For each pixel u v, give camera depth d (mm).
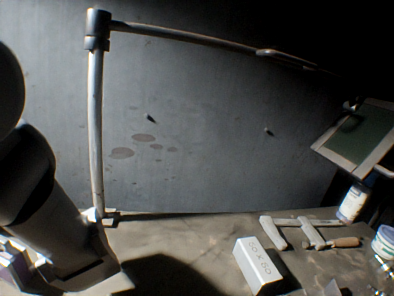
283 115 571
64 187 527
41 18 353
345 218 582
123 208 594
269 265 347
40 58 386
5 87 94
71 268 200
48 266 186
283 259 422
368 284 361
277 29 464
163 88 475
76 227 189
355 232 539
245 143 584
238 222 528
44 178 164
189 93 492
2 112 95
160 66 452
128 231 433
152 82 464
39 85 409
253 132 574
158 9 399
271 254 433
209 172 600
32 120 436
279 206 731
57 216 161
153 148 534
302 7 450
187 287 332
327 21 476
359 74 566
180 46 442
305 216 593
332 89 568
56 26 368
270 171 648
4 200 107
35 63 387
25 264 259
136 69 444
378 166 347
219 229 492
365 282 366
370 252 459
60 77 413
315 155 664
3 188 107
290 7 445
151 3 391
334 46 510
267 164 633
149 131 512
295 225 530
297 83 537
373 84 727
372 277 379
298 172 679
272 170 648
